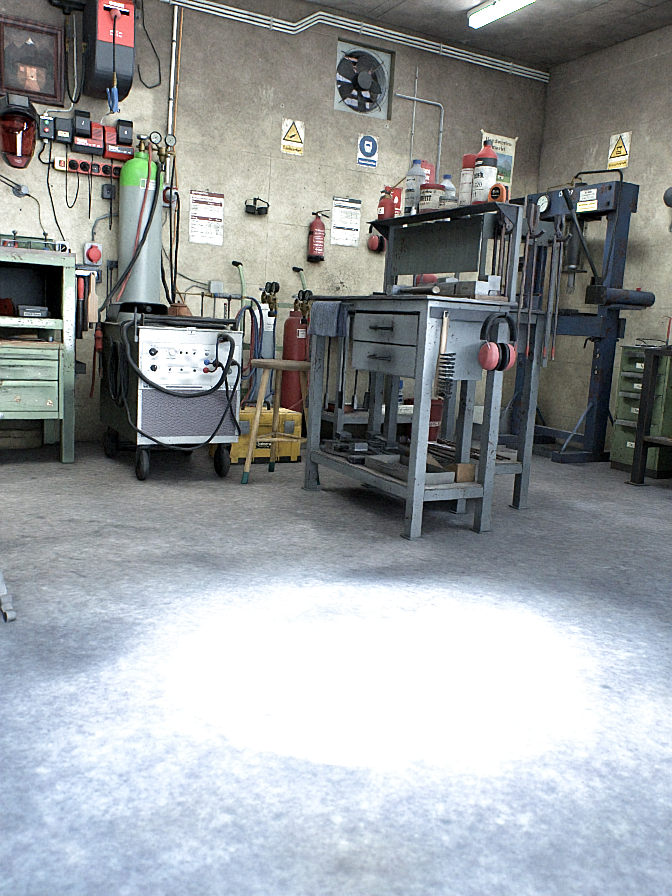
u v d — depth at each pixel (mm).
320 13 4729
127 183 4151
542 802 1280
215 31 4471
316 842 1148
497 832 1196
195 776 1294
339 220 5028
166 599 2086
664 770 1398
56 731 1406
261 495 3384
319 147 4886
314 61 4779
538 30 4928
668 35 4734
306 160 4859
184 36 4396
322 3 4712
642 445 4116
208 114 4529
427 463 3083
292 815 1207
